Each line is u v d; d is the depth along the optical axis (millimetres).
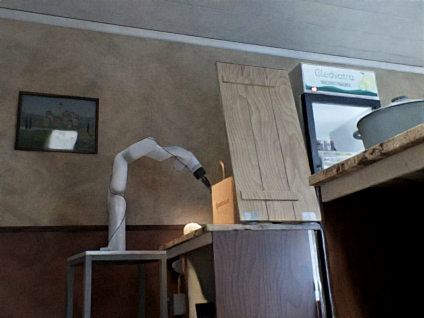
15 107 3081
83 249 2974
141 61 3491
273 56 3929
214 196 2816
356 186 1343
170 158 3351
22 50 3205
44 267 2869
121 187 2817
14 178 2956
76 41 3358
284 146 2695
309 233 2534
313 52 4038
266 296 2348
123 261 2883
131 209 3151
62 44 3316
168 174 3312
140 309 2858
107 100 3312
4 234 2846
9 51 3173
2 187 2918
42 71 3211
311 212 2550
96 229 3030
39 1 3161
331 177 1416
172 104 3478
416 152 1145
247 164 2553
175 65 3581
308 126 3043
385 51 4113
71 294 2675
